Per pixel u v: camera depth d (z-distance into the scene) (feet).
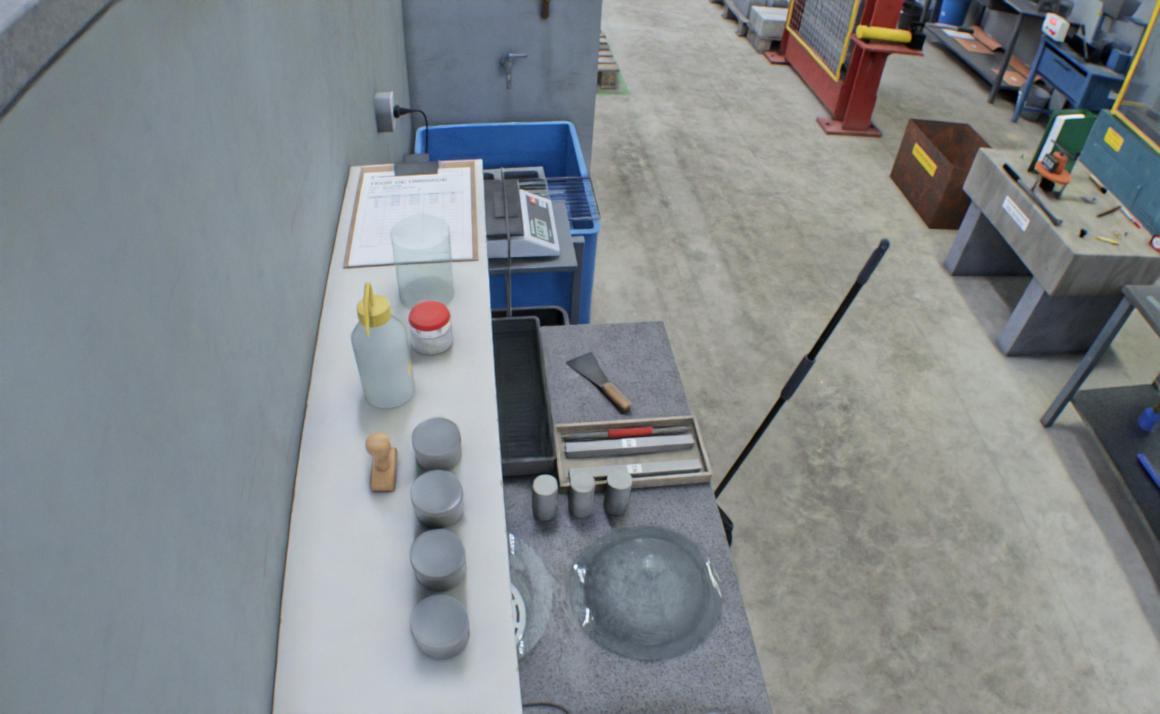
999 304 11.457
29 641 1.056
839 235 12.444
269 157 2.808
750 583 7.871
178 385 1.863
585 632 4.453
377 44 6.084
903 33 12.961
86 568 1.296
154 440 1.688
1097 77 13.709
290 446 2.994
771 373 10.063
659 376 5.958
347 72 4.608
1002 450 9.288
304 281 3.392
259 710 2.226
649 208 12.626
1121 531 8.391
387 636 2.578
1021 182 9.734
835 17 14.346
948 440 9.374
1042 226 9.308
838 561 8.083
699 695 4.194
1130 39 14.231
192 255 1.992
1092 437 9.513
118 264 1.525
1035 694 6.919
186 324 1.937
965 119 16.431
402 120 8.228
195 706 1.729
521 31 8.686
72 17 1.180
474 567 2.795
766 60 17.686
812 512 8.533
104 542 1.385
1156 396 9.252
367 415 3.278
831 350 10.441
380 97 5.915
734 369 10.080
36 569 1.116
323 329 3.640
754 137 14.685
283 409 2.924
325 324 3.665
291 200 3.168
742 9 18.671
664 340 6.244
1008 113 17.074
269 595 2.511
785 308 11.014
